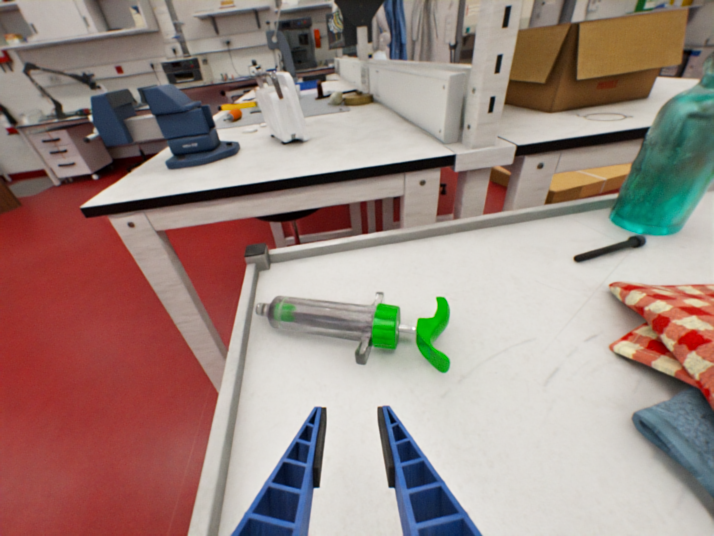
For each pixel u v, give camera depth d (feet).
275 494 0.254
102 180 13.152
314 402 0.703
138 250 1.707
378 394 0.701
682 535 0.460
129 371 4.385
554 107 1.951
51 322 5.516
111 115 1.801
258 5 11.384
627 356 0.687
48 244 8.328
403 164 1.544
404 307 0.920
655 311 0.688
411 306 0.921
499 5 1.225
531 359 0.730
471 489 0.536
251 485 0.580
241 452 0.631
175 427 3.613
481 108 1.449
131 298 5.837
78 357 4.727
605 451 0.559
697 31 12.932
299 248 1.184
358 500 0.542
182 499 2.996
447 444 0.599
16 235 9.129
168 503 2.982
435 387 0.699
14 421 3.929
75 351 4.842
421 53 13.419
